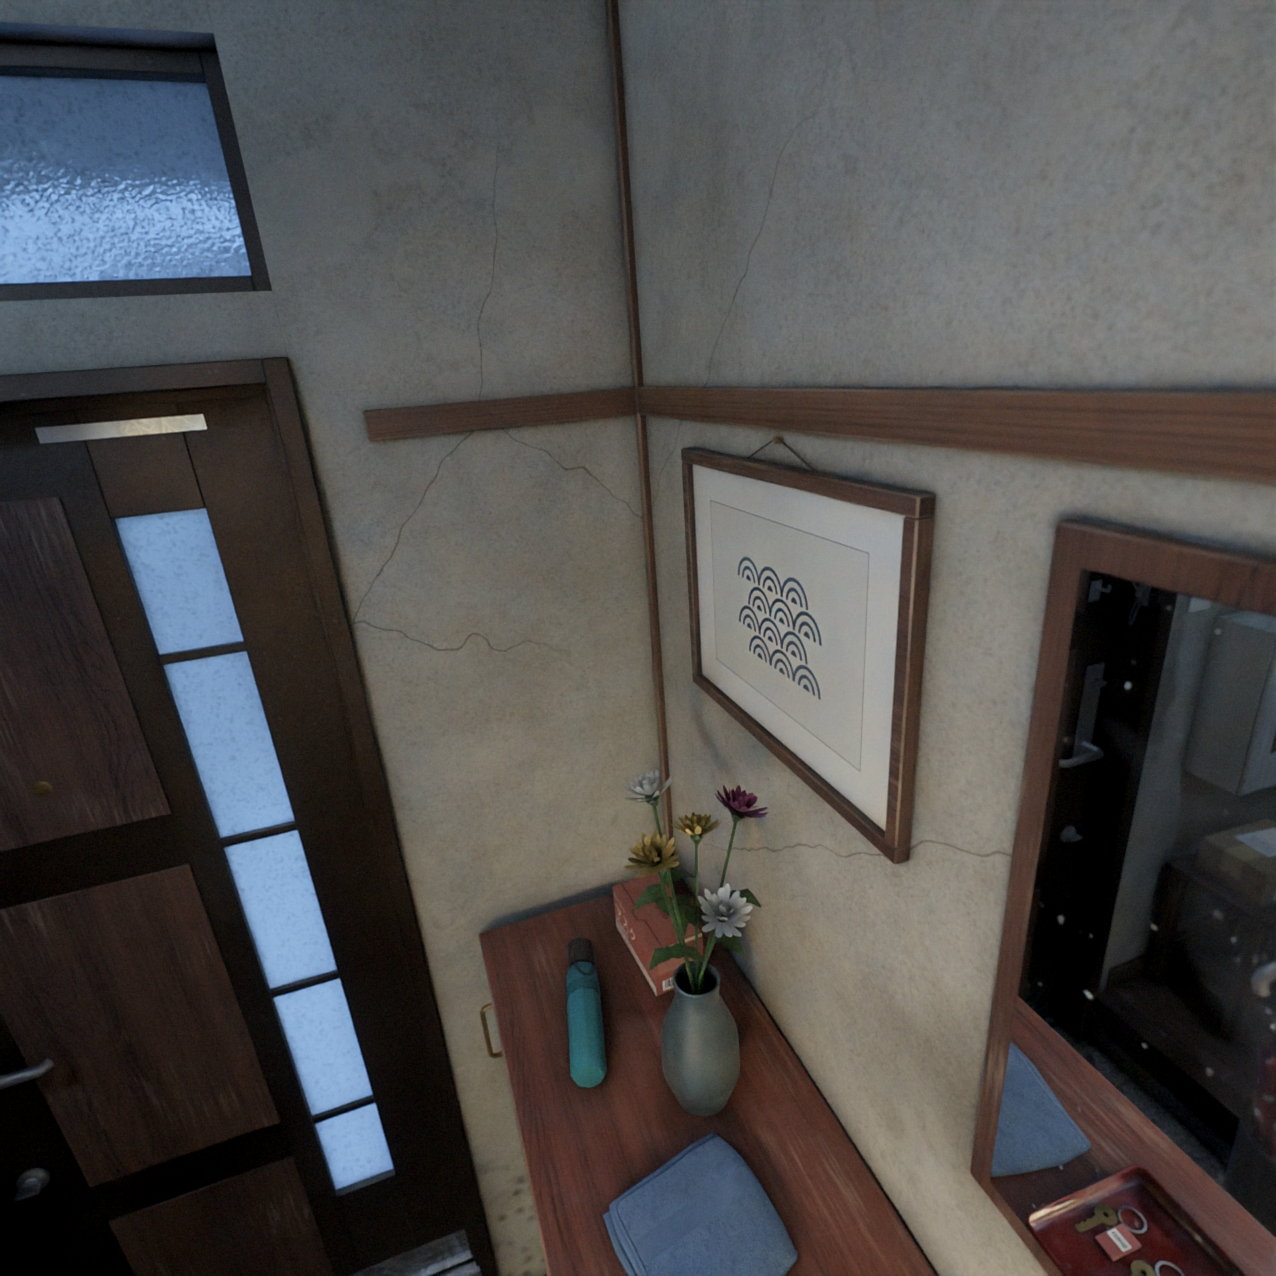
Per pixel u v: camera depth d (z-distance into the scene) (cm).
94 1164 133.0
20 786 109.5
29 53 83.1
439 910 130.6
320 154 90.9
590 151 100.7
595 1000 108.7
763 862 101.9
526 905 136.5
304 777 123.8
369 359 99.7
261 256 96.1
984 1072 61.0
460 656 117.1
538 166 99.2
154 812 117.1
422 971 131.6
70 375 88.3
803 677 79.6
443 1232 168.1
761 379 78.3
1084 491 44.4
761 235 73.2
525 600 117.8
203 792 119.8
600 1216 84.9
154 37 84.1
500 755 125.0
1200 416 36.3
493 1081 147.3
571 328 107.1
